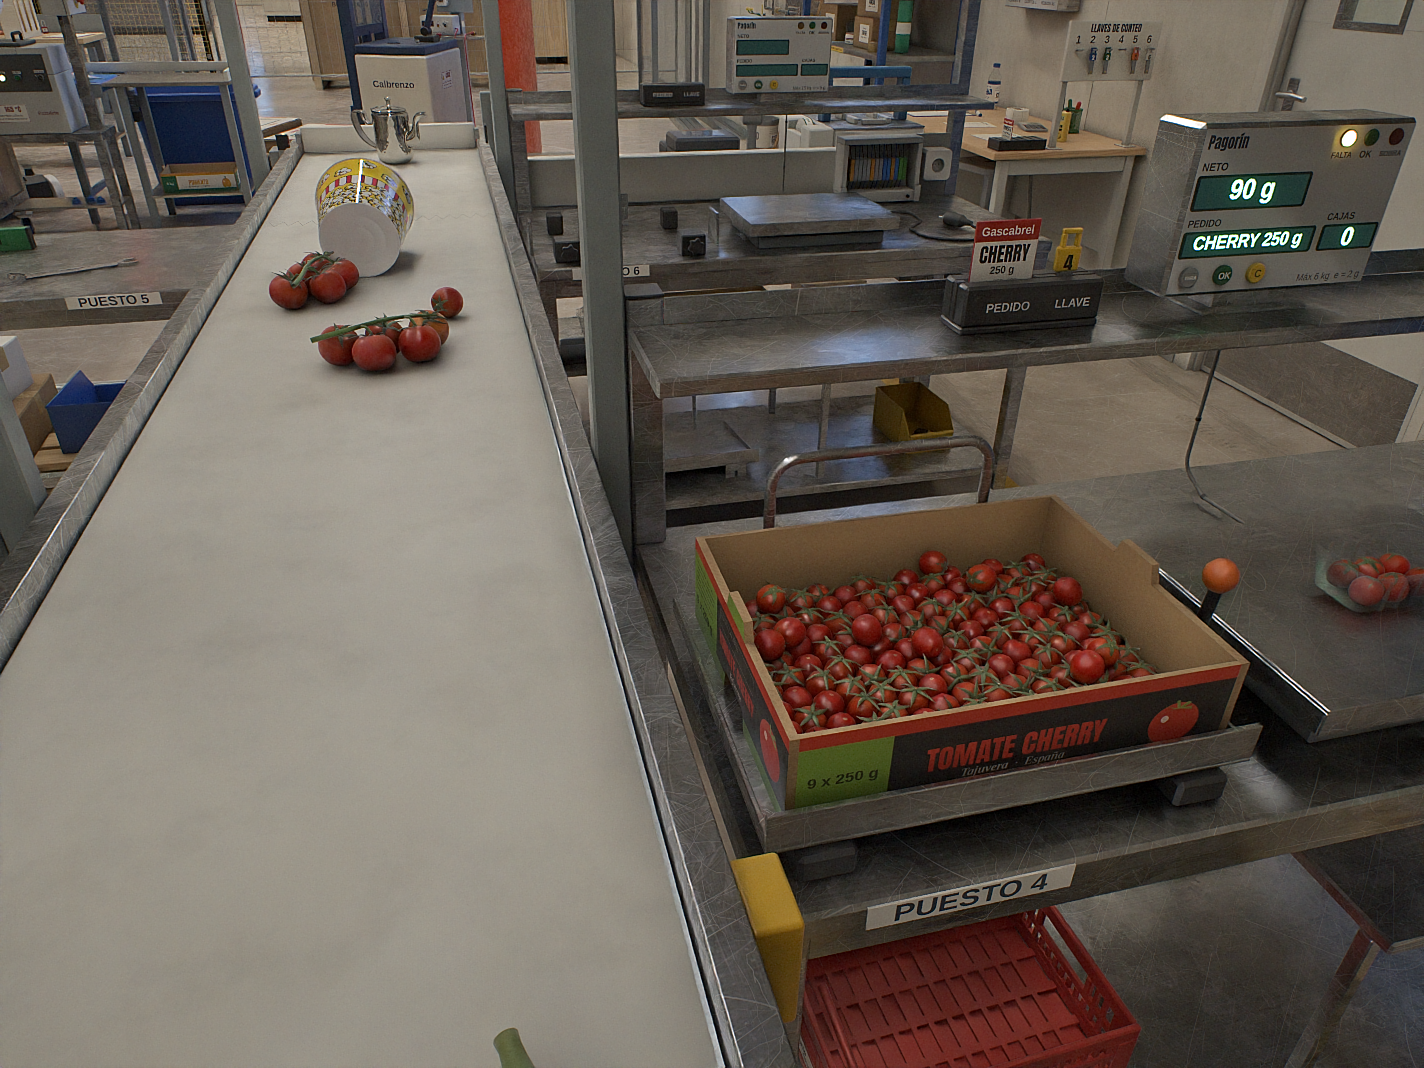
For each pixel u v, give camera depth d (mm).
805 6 6155
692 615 1019
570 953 599
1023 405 3614
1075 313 1061
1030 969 1429
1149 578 908
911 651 919
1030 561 1057
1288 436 3407
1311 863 1172
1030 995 1390
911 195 2873
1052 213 4561
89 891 634
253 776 723
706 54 9707
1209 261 1069
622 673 828
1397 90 2986
